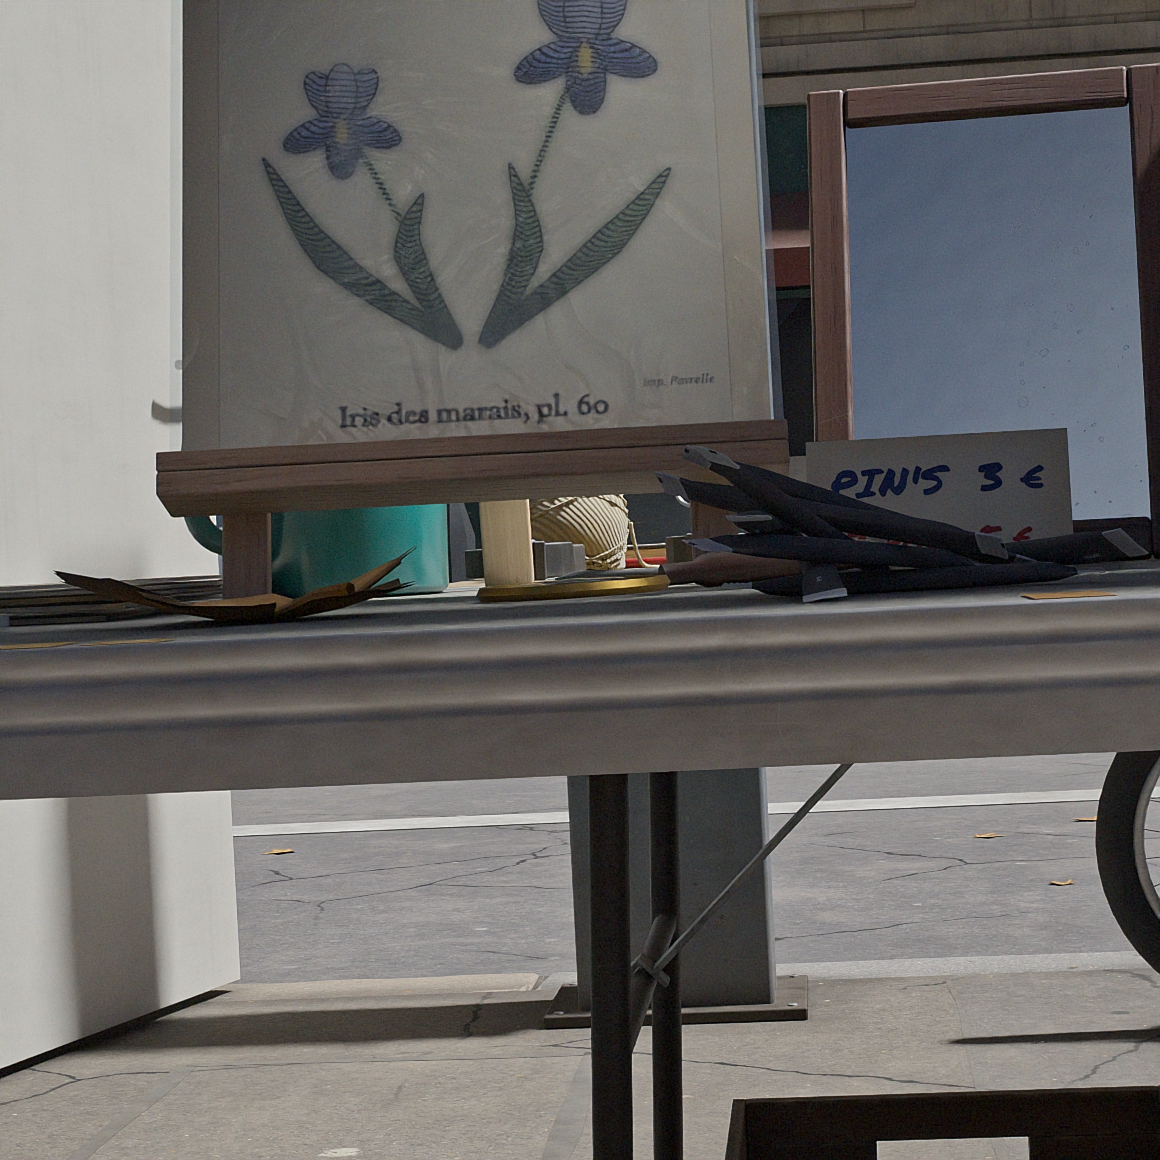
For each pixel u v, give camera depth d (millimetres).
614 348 1048
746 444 1006
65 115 4156
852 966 4500
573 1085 3629
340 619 799
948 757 630
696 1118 3388
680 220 1061
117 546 4249
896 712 631
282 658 643
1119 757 3781
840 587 725
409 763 641
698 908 4072
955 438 978
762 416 1037
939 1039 3822
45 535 4048
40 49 4095
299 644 643
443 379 1048
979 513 967
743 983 4069
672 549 1382
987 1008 4045
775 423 1008
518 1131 3366
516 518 1191
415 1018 4212
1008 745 628
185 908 4406
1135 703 626
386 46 1088
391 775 642
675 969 1870
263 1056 3958
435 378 1049
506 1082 3676
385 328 1055
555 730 638
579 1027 4053
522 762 639
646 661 636
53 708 649
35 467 4029
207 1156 3315
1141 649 625
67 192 4152
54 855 4032
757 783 4061
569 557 1388
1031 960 4467
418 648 640
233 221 1071
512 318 1054
